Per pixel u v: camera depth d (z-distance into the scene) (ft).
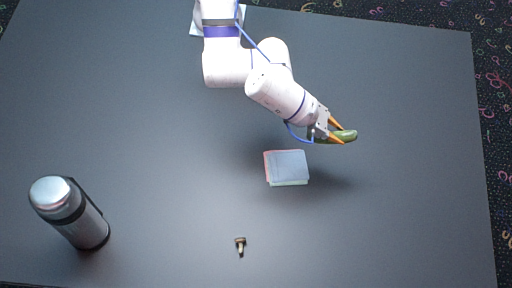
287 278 4.312
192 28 5.499
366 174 4.860
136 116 4.949
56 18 5.448
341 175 4.832
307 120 3.851
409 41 5.727
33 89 4.995
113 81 5.122
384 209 4.700
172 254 4.326
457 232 4.652
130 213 4.469
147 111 4.987
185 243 4.382
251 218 4.544
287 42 5.565
